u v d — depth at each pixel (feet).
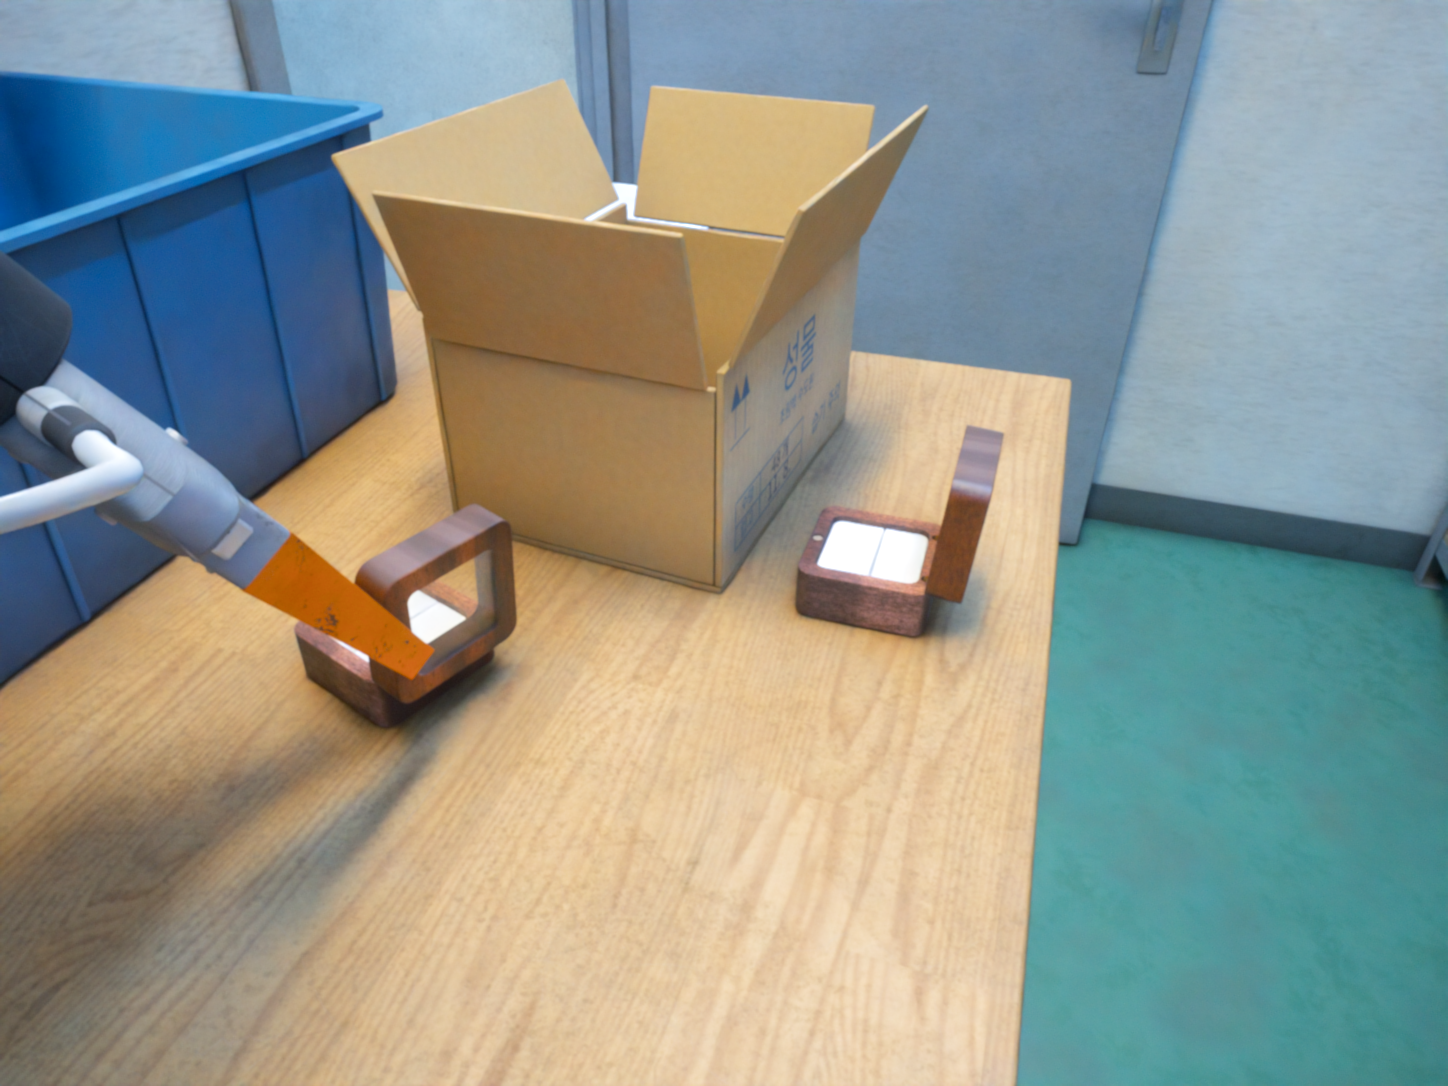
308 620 1.003
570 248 1.276
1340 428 6.178
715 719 1.349
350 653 1.333
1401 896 4.467
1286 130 5.460
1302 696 5.516
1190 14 4.958
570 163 1.904
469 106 6.828
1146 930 4.314
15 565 1.368
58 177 2.186
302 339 1.822
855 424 2.048
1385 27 5.106
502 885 1.132
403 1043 0.983
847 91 5.464
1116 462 6.730
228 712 1.357
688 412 1.422
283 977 1.040
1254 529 6.656
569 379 1.475
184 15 2.834
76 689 1.393
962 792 1.247
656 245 1.218
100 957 1.058
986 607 1.553
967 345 6.085
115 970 1.046
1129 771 5.058
